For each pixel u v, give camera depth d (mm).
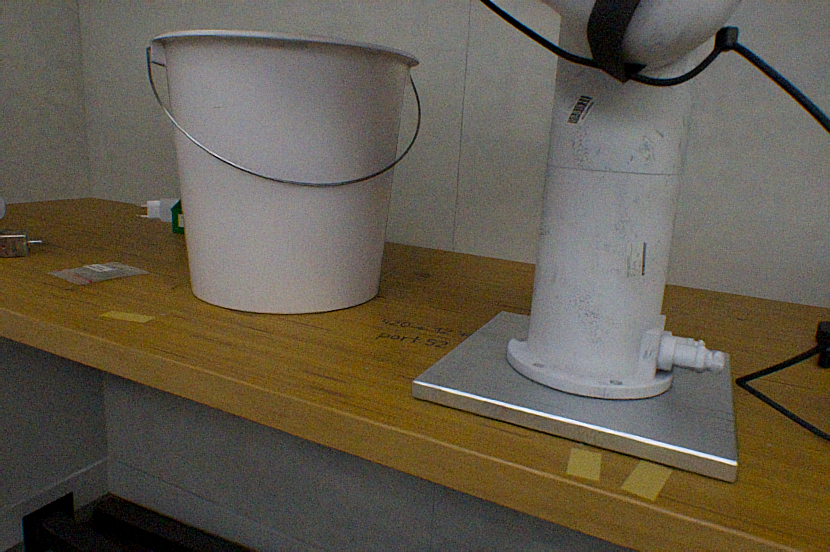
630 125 393
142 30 1201
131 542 1347
